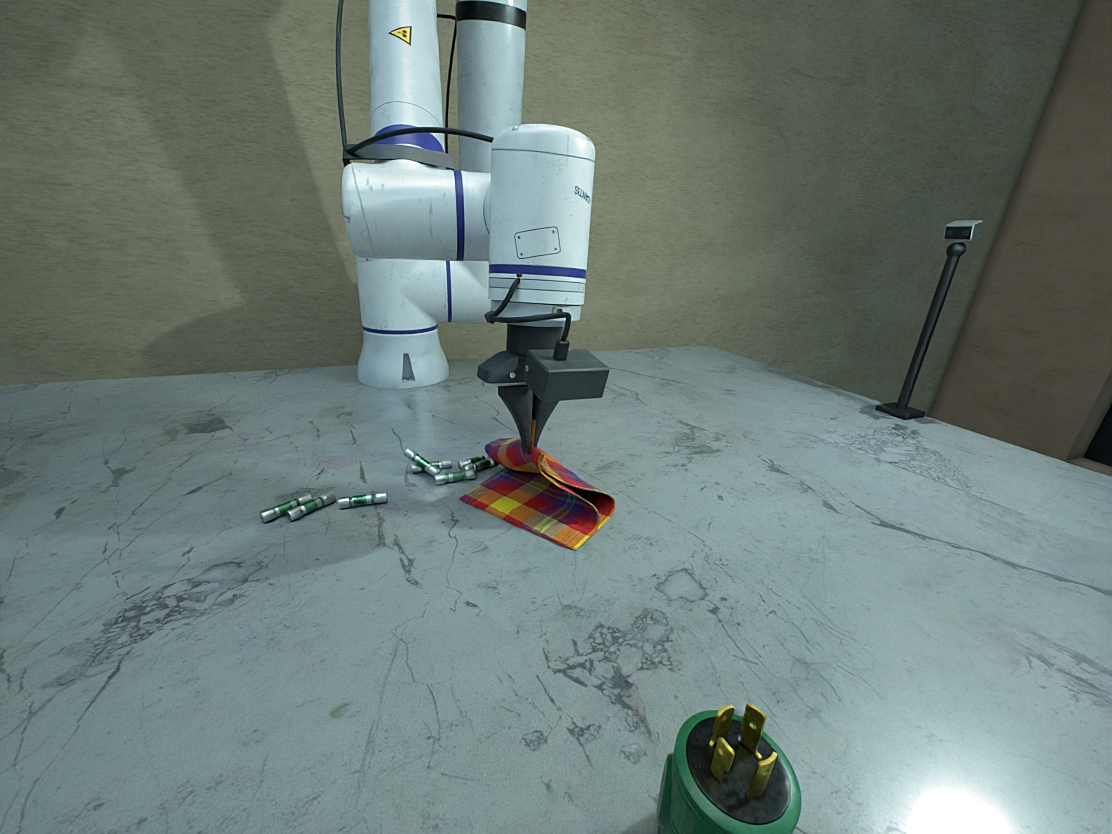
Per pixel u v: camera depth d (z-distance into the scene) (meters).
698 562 0.458
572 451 0.687
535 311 0.423
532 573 0.433
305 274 1.213
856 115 1.558
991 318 2.022
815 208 1.641
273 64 1.043
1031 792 0.273
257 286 1.189
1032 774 0.282
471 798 0.258
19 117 0.948
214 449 0.646
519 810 0.254
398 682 0.323
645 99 1.324
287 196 1.140
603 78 1.270
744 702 0.319
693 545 0.484
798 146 1.532
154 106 1.006
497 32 0.719
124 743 0.278
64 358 1.116
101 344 1.129
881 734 0.302
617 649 0.356
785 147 1.518
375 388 0.926
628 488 0.590
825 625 0.388
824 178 1.608
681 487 0.598
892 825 0.254
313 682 0.320
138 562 0.426
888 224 1.772
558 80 1.236
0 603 0.375
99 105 0.979
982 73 1.658
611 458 0.670
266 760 0.272
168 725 0.289
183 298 1.148
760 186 1.541
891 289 1.901
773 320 1.764
